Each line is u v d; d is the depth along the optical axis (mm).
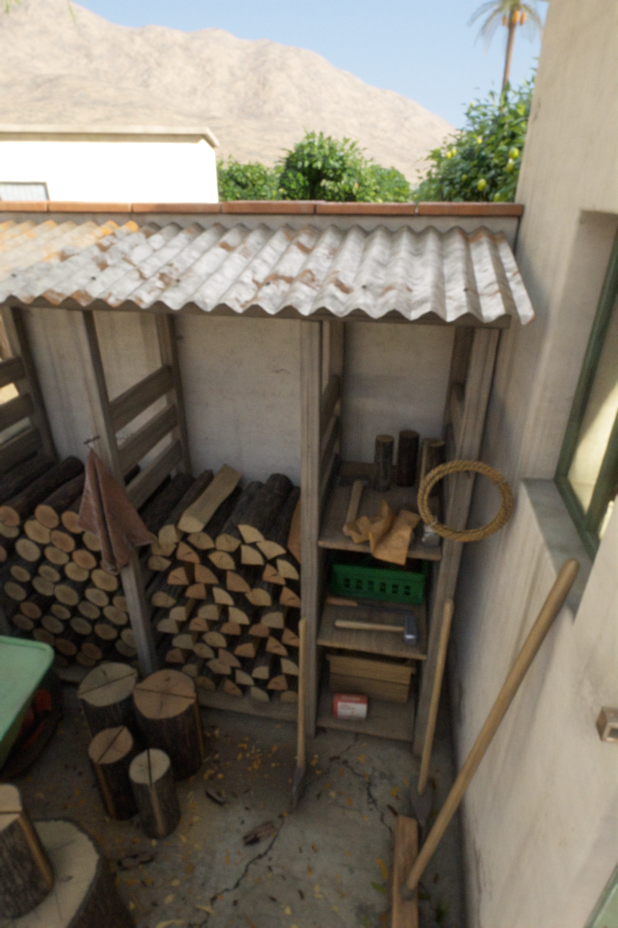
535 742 985
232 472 1963
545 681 957
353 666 1939
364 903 1498
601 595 747
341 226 1631
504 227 1551
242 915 1473
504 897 1096
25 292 1267
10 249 1589
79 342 1369
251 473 2117
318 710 1956
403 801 1749
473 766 1117
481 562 1699
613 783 664
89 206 1725
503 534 1414
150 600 1894
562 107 1194
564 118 1169
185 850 1618
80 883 1204
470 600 1846
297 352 1845
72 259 1444
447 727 1992
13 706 1497
